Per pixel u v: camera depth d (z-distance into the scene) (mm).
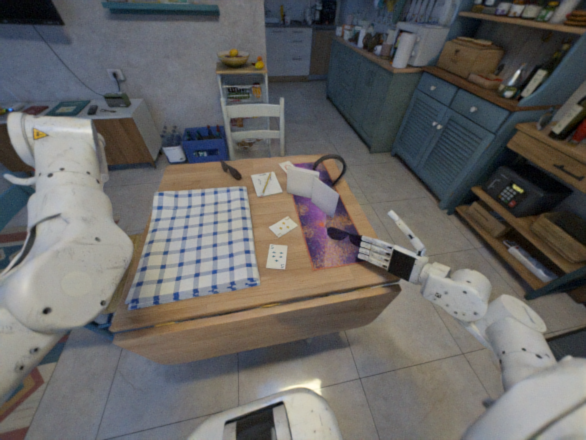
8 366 192
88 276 260
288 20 3682
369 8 3193
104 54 1805
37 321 210
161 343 605
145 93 2052
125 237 332
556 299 1411
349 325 842
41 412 980
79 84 1915
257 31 1878
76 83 1906
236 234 731
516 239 1603
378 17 2998
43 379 1057
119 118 1807
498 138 1452
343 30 2945
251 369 1111
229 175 976
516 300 448
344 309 686
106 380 1064
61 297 228
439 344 1213
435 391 1071
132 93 2034
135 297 575
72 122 361
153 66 1919
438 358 1167
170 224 755
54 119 352
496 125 1419
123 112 1837
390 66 1986
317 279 646
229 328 618
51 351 1135
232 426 665
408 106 2168
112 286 280
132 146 1989
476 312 434
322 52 4062
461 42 1682
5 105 1780
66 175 323
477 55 1565
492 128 1445
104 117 1780
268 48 3868
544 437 91
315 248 719
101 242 292
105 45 1767
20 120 327
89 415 978
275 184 933
